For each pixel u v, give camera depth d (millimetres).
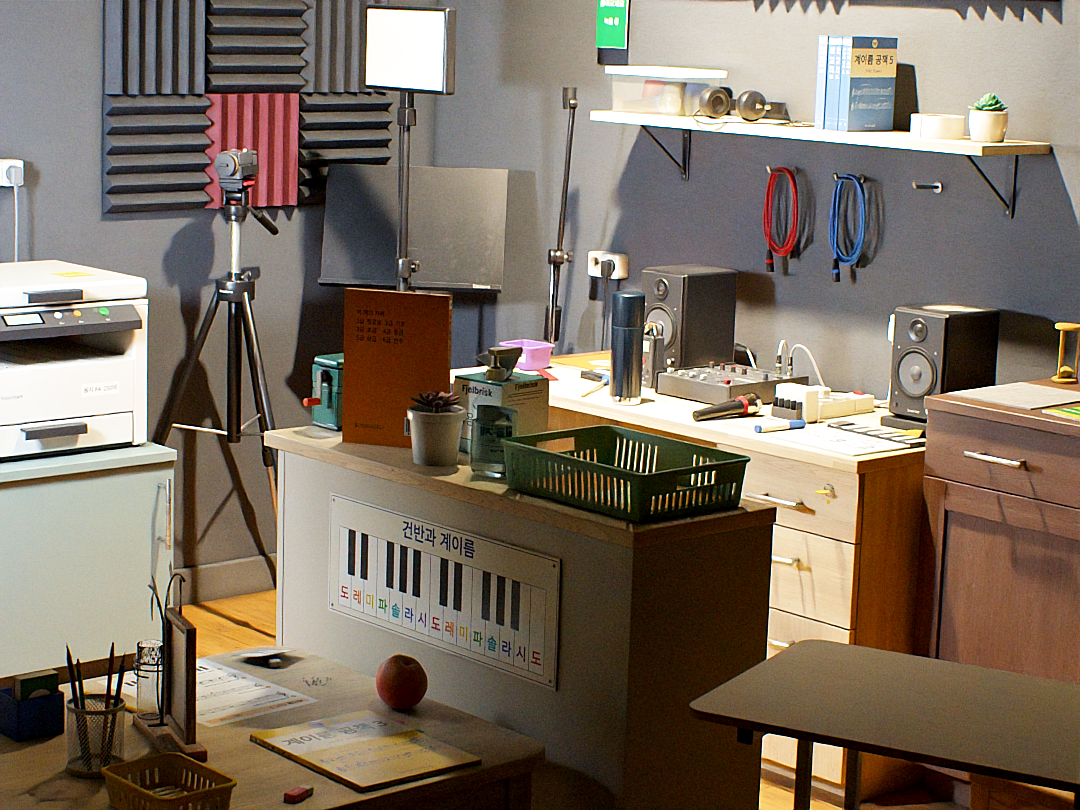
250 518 6399
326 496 3865
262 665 3801
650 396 5391
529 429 3833
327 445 3872
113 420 5467
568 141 5910
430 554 3668
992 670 3153
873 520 4795
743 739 2915
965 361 5024
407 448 3869
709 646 3465
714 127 5480
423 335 3830
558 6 6194
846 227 5525
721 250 5834
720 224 5828
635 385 5257
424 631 3697
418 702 3593
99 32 5861
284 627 3989
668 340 5585
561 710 3475
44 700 3397
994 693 3048
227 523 6350
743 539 3480
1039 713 2968
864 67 5235
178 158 6031
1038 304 5136
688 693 3450
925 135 5091
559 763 3490
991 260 5219
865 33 5428
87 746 3245
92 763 3234
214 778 3135
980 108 5018
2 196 5749
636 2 5976
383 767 3300
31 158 5786
